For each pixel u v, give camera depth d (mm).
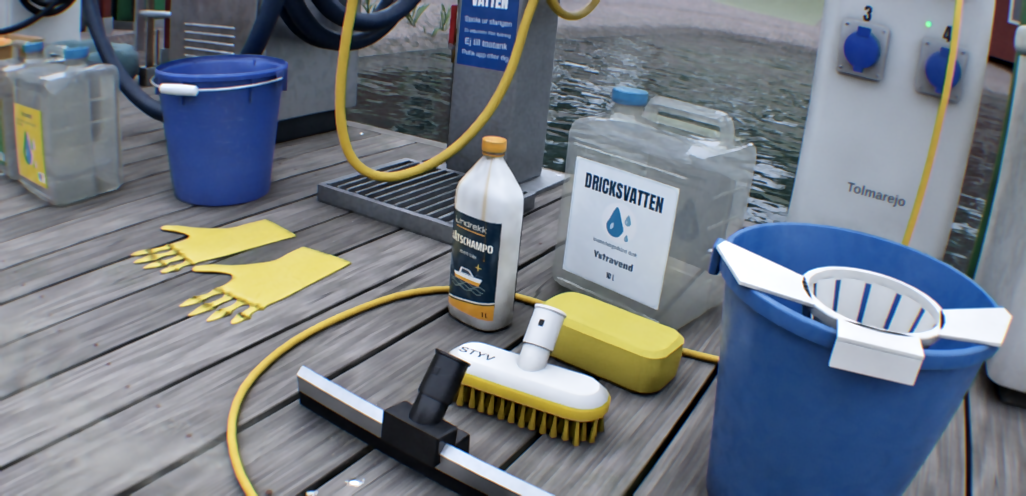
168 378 768
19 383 689
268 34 1435
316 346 887
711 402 856
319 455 690
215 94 1206
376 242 1227
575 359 899
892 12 1006
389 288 1067
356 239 1230
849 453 529
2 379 687
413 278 1108
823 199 1153
